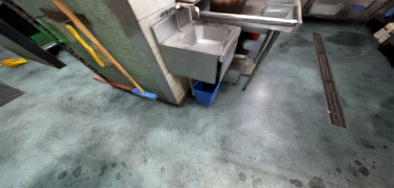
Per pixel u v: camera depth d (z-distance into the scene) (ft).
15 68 6.094
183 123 3.950
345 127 3.747
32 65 6.219
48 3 1.933
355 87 4.722
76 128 3.938
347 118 3.909
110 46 2.403
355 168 3.048
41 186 2.984
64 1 1.765
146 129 3.853
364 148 3.334
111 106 4.456
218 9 2.617
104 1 1.513
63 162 3.312
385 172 2.979
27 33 6.246
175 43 2.056
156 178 3.025
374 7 7.556
